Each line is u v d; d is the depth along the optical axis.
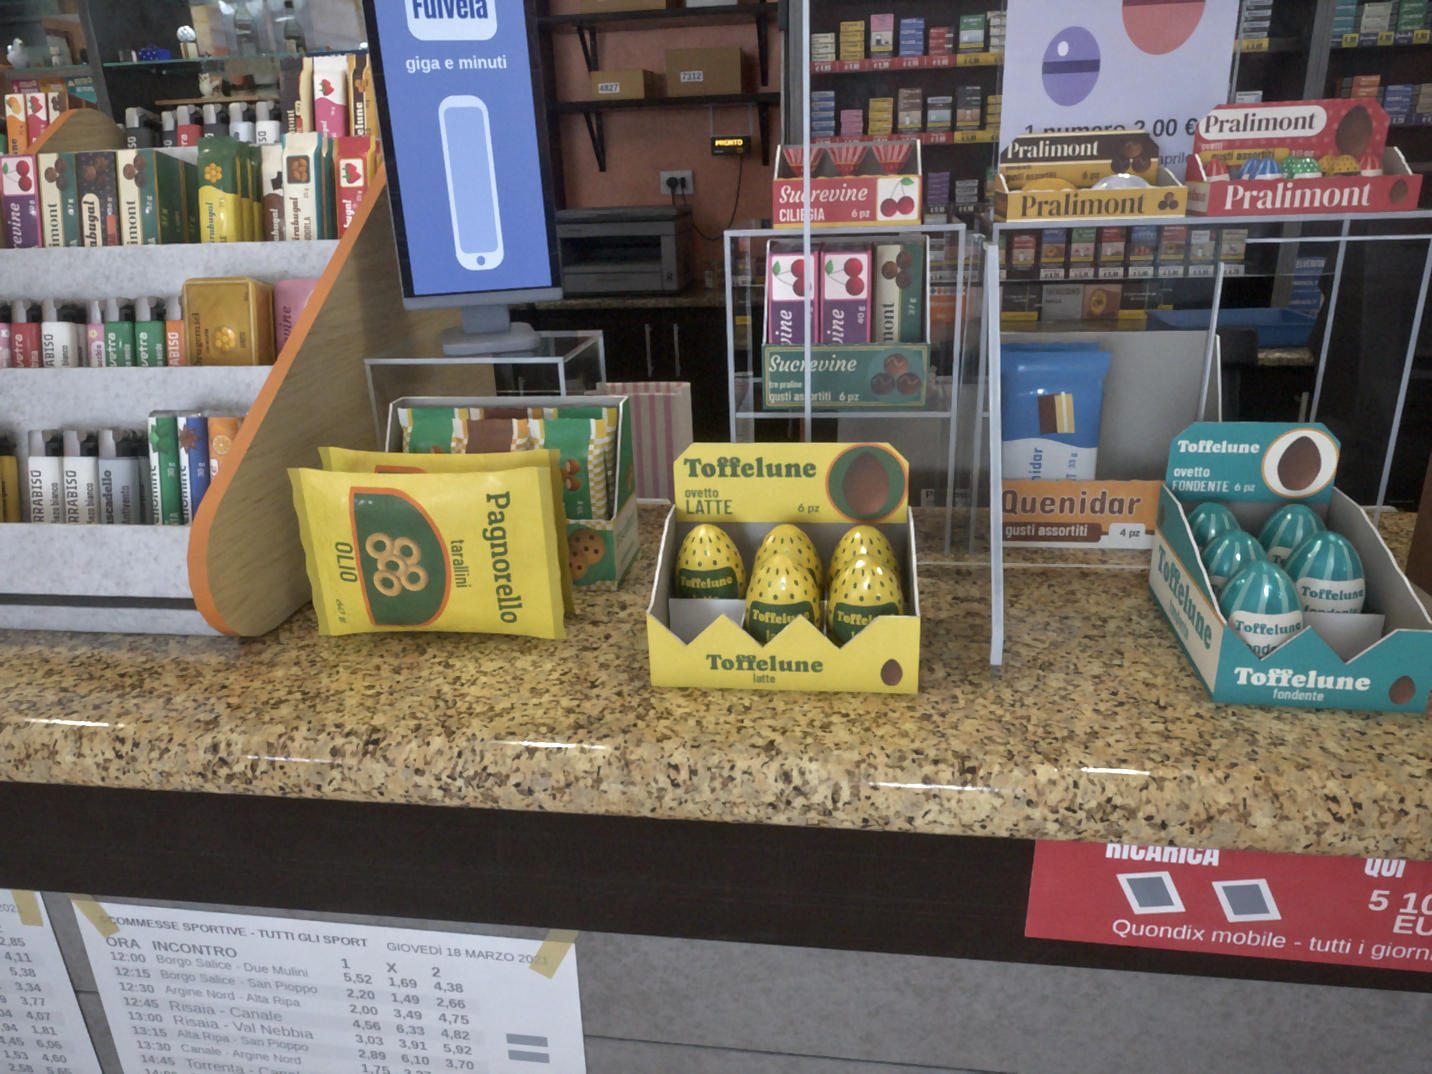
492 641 0.608
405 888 0.559
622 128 3.512
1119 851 0.486
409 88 0.692
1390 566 0.530
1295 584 0.510
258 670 0.583
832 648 0.528
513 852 0.539
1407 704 0.495
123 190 0.806
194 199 0.849
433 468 0.613
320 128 0.910
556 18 3.158
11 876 0.598
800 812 0.476
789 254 0.668
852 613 0.528
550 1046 0.598
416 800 0.507
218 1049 0.640
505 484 0.572
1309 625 0.540
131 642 0.625
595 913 0.546
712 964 0.560
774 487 0.601
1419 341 0.891
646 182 3.565
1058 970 0.529
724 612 0.583
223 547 0.580
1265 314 2.247
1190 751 0.472
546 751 0.498
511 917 0.555
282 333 0.752
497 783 0.496
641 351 3.255
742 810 0.480
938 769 0.471
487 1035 0.602
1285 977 0.499
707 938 0.541
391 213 0.713
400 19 0.680
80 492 0.676
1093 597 0.636
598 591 0.673
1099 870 0.491
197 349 0.742
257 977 0.613
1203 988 0.520
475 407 0.715
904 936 0.523
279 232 0.846
